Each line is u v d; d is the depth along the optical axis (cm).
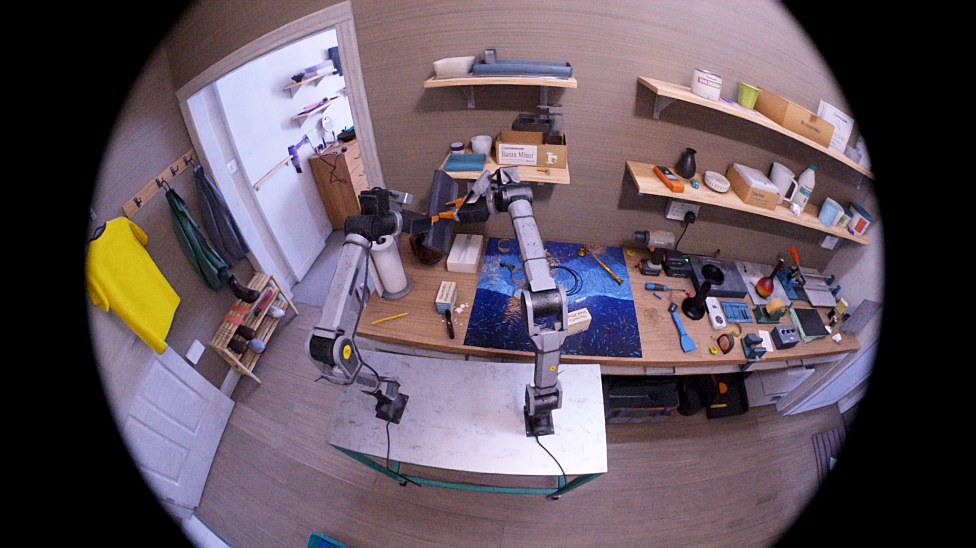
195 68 87.7
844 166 68.8
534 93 96.2
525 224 68.3
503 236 143.8
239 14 71.7
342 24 80.7
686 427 143.9
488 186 81.0
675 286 115.9
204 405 132.0
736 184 90.0
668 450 136.2
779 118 60.5
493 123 107.0
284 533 103.2
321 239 279.8
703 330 98.7
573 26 76.1
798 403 115.5
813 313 89.6
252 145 172.7
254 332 172.3
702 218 115.4
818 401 112.7
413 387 90.3
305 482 130.1
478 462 72.9
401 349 117.8
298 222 243.5
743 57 63.5
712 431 137.5
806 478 88.5
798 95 62.0
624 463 136.1
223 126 144.5
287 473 132.3
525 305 59.7
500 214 135.6
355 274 60.2
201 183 127.6
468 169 100.4
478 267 130.1
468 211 81.3
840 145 56.7
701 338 96.4
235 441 140.9
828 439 98.5
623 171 110.4
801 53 49.8
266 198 199.2
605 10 69.4
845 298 89.6
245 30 78.3
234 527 96.1
